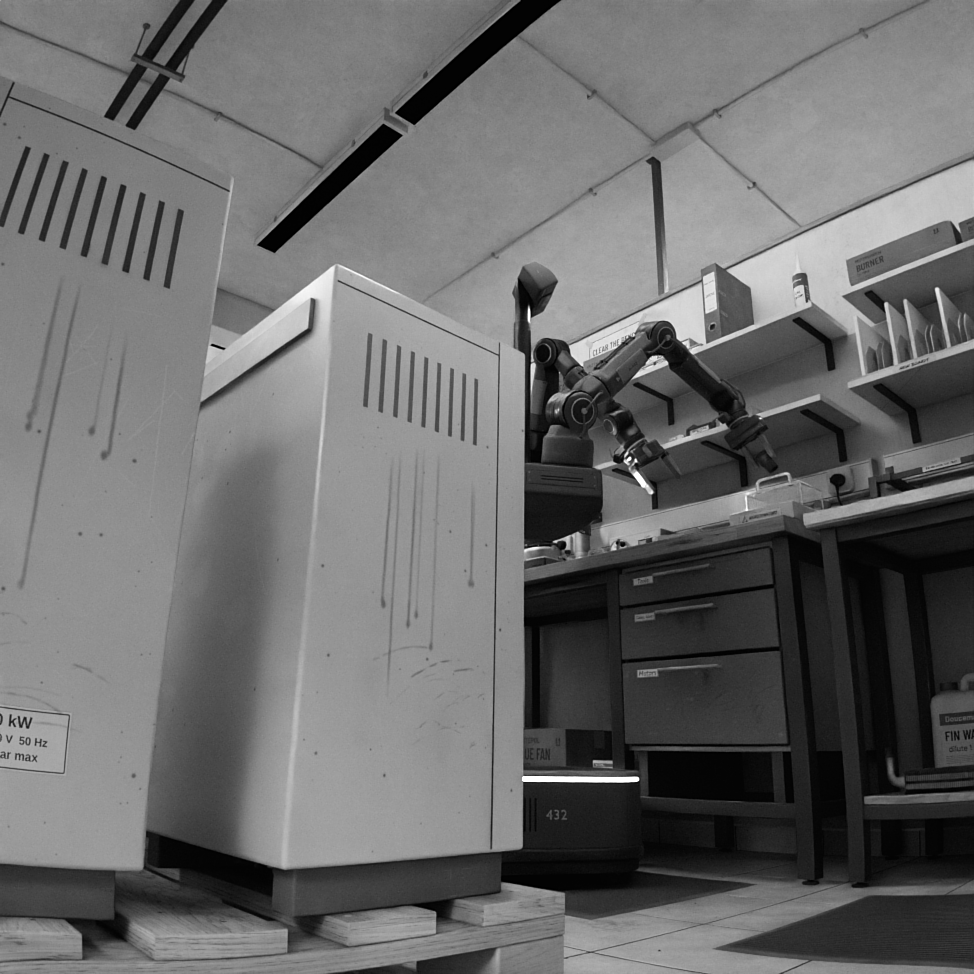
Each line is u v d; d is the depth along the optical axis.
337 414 0.837
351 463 0.836
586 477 2.020
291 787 0.714
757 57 3.004
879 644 2.224
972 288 2.290
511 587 0.959
